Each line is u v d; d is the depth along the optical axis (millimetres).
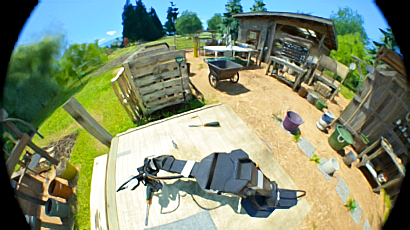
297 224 269
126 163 520
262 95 2755
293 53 2874
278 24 3804
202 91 2835
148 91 1799
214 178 207
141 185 442
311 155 1382
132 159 544
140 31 37759
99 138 661
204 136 680
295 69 2698
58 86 4296
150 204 380
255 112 2223
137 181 309
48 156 648
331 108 2496
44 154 572
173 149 610
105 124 1956
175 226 319
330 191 854
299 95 2889
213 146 627
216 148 617
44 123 1851
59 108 2708
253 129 1878
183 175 242
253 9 15647
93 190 380
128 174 474
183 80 1978
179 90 2092
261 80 3538
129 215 322
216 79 2634
